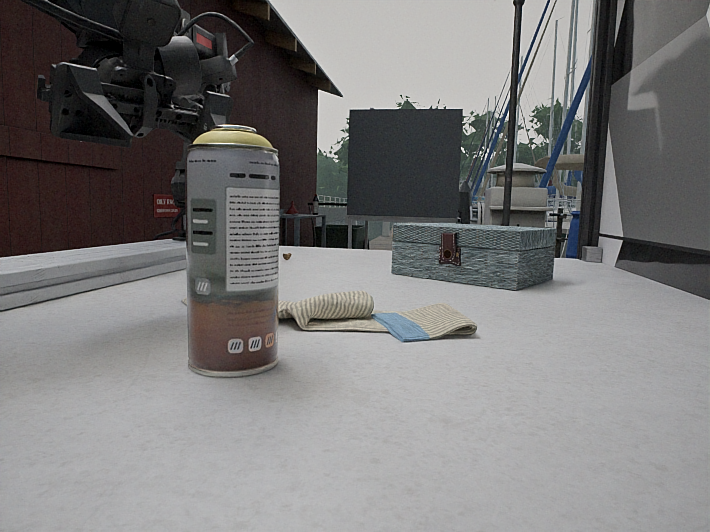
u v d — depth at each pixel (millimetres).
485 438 250
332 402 291
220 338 324
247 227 319
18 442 231
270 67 4731
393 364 365
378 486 204
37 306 526
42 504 185
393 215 4506
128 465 215
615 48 1128
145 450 228
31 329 433
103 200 2327
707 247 693
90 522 175
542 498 198
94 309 519
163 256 783
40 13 1894
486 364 371
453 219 4421
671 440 252
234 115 3936
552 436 254
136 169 2663
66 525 173
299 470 215
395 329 444
